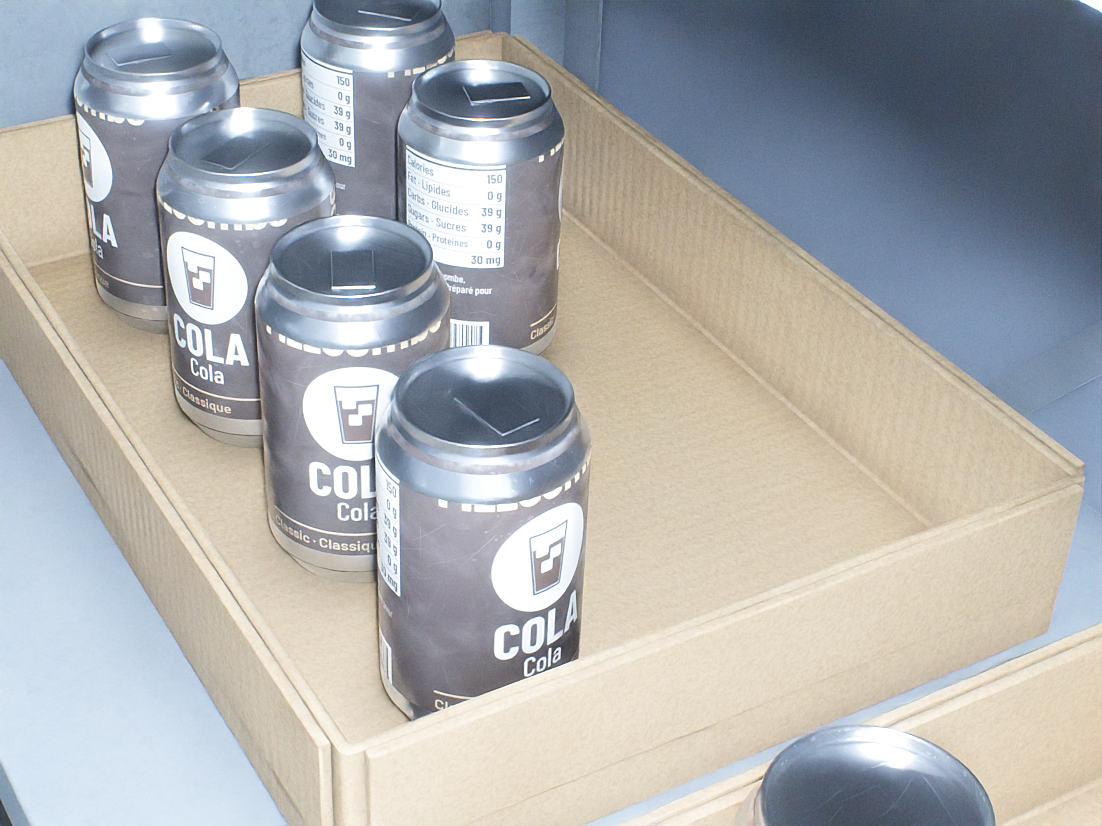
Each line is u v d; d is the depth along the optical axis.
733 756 0.634
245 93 0.884
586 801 0.605
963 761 0.579
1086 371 0.745
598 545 0.721
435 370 0.599
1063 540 0.661
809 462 0.769
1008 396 0.790
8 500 0.739
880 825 0.448
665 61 0.959
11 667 0.663
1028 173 0.750
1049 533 0.654
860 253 0.859
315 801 0.556
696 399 0.802
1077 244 0.736
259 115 0.738
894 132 0.815
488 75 0.776
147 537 0.651
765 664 0.609
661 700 0.591
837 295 0.751
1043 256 0.755
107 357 0.813
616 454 0.769
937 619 0.646
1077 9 0.704
